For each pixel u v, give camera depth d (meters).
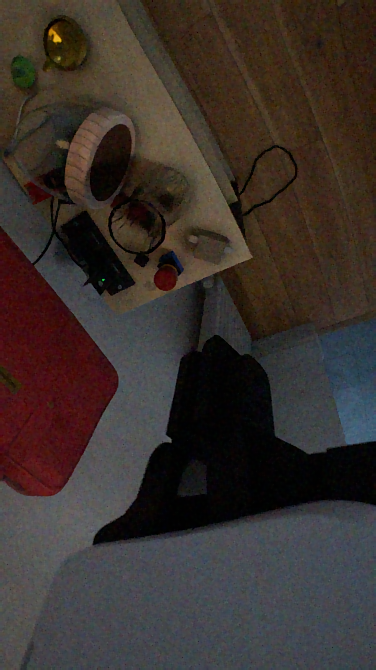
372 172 1.108
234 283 1.544
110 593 0.054
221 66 0.948
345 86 0.921
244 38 0.874
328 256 1.383
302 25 0.825
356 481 0.051
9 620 0.275
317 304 1.553
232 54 0.915
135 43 0.348
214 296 1.213
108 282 0.557
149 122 0.422
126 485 0.550
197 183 0.477
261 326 1.686
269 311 1.619
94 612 0.053
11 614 0.279
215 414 0.088
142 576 0.053
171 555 0.053
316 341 1.537
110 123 0.335
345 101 0.955
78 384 0.352
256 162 1.172
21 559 0.320
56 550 0.370
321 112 1.000
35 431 0.287
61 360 0.336
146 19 0.781
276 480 0.061
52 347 0.328
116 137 0.368
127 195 0.502
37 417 0.292
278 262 1.441
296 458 0.062
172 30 0.882
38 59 0.367
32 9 0.331
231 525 0.050
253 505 0.057
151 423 0.695
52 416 0.307
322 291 1.502
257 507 0.058
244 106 1.036
